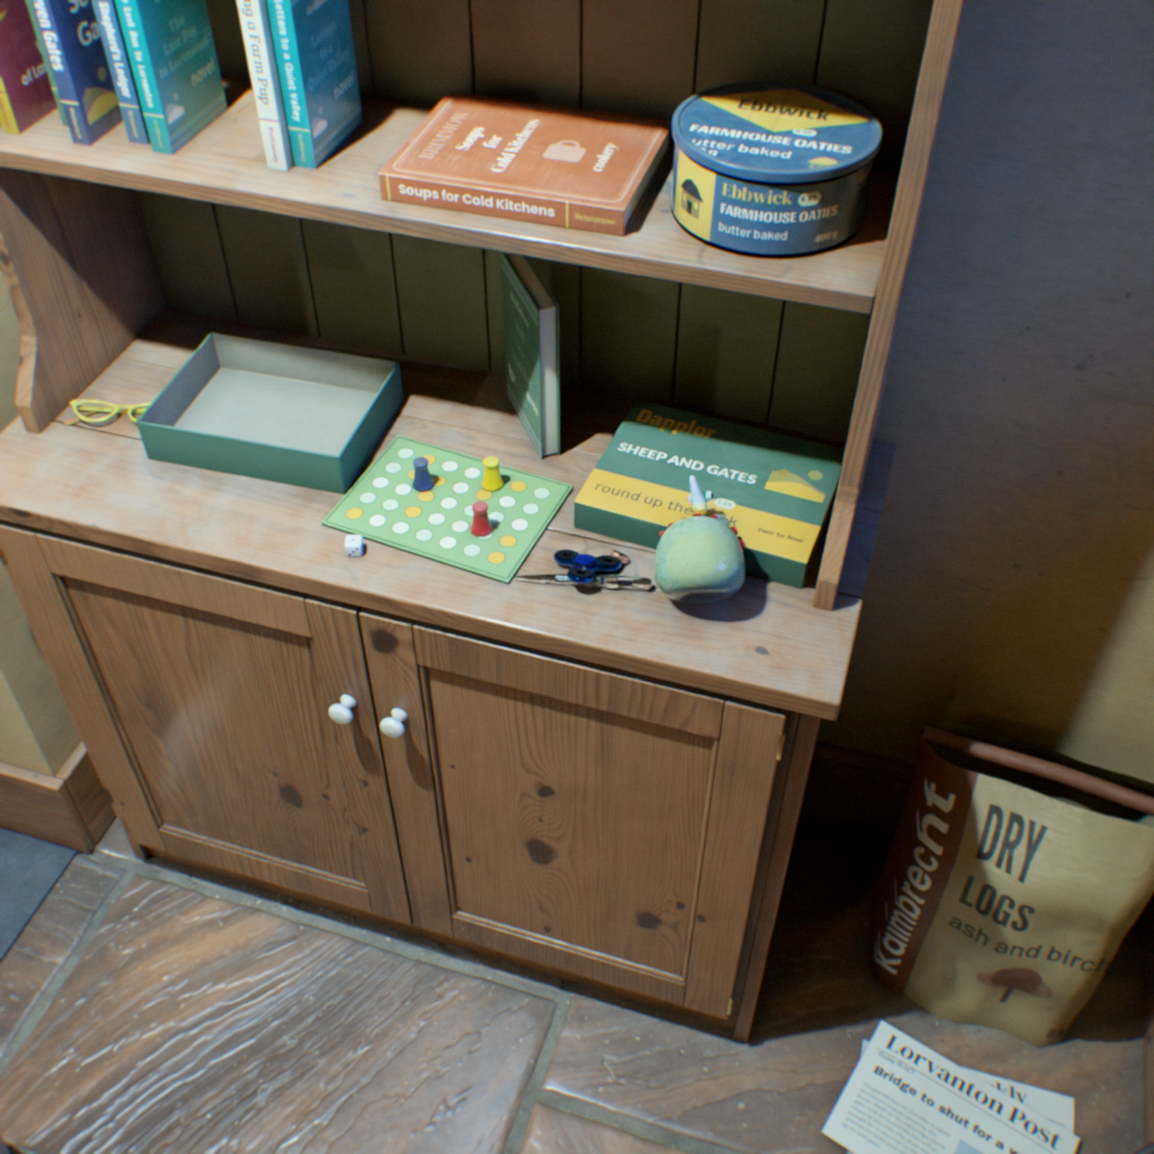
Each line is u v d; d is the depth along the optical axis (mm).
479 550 1333
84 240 1481
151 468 1437
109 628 1516
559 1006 1805
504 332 1471
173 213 1563
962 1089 1699
